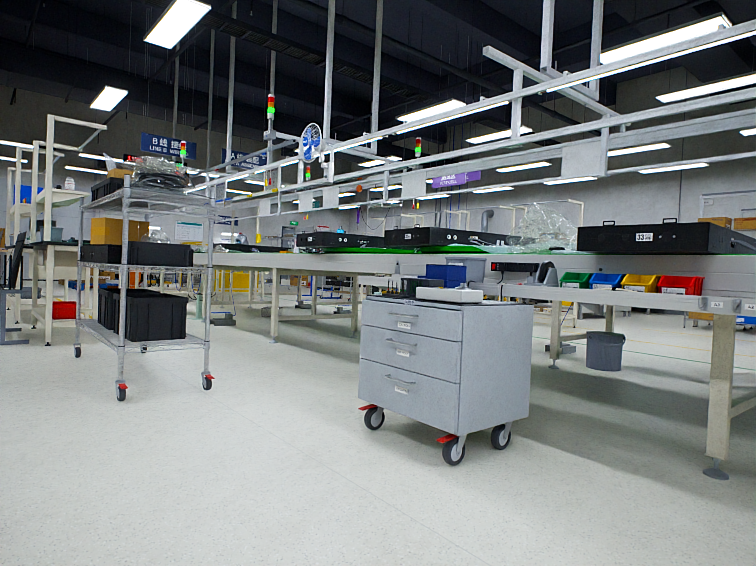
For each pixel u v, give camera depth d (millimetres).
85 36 9331
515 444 1996
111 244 2604
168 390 2595
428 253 2854
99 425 2007
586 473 1730
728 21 4515
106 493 1429
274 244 17756
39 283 11924
